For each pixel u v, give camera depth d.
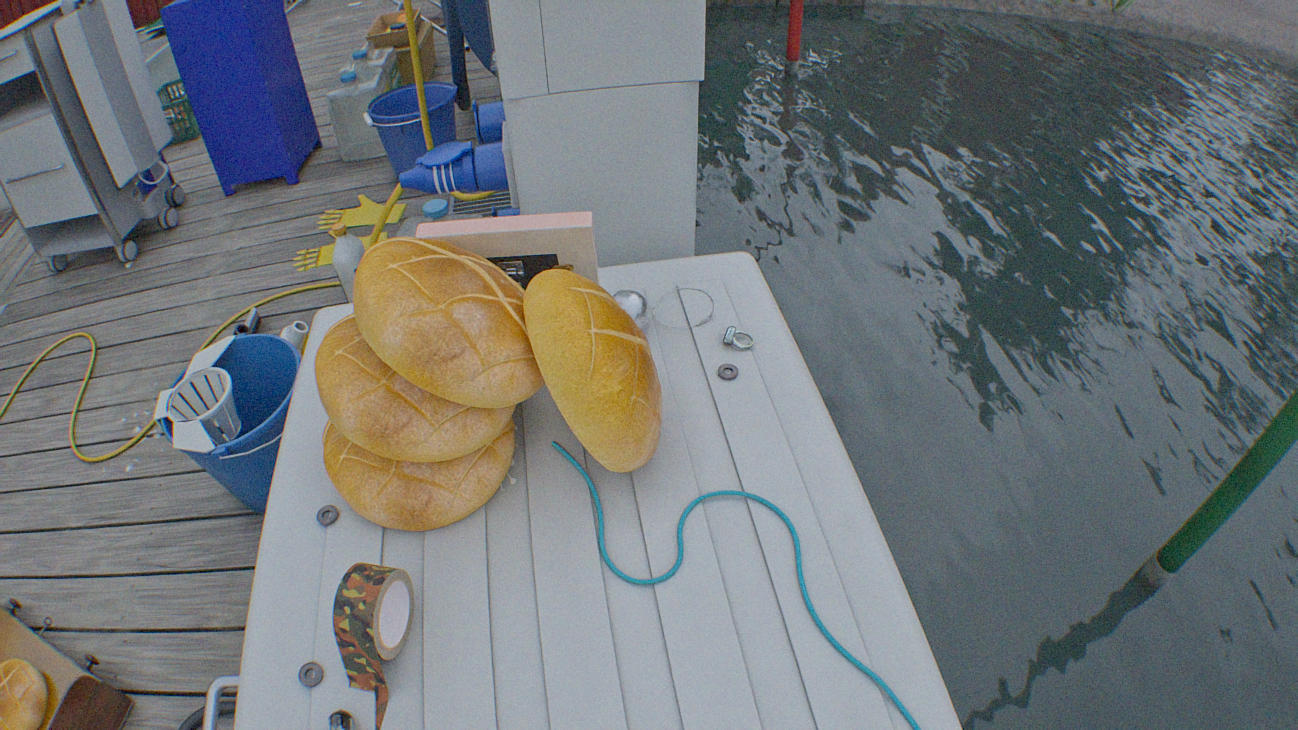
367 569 0.418
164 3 4.767
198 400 1.083
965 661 1.360
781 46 4.192
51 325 1.603
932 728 0.386
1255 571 1.412
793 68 3.759
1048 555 1.536
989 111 3.511
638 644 0.441
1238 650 1.261
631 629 0.449
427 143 1.731
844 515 0.511
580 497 0.526
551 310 0.446
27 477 1.193
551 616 0.453
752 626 0.448
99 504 1.153
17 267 1.875
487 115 0.875
